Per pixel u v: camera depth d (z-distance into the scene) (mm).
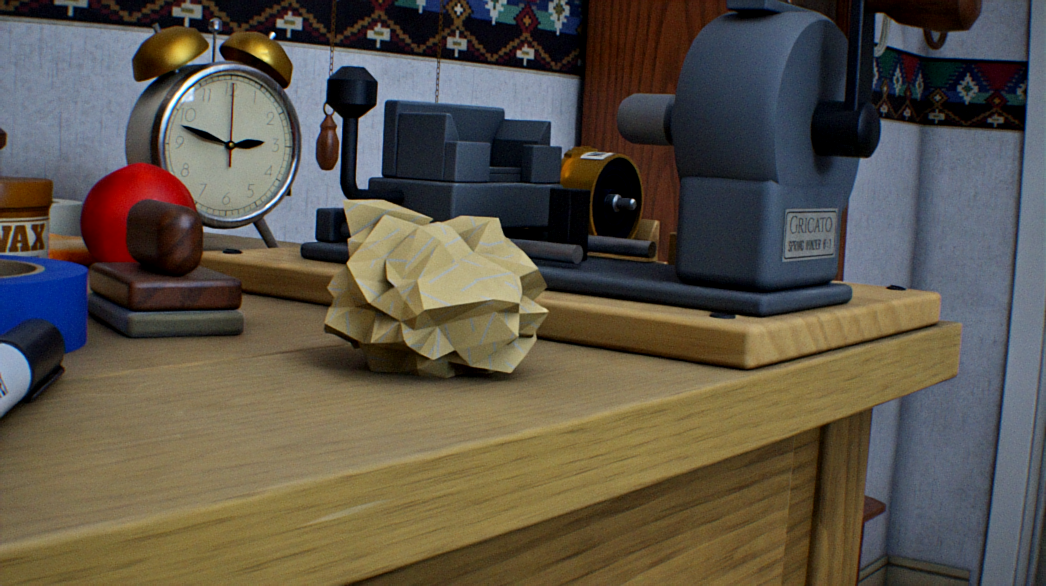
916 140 2406
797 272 519
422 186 594
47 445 305
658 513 458
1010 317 2353
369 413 366
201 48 749
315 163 1193
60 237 736
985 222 2370
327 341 489
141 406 356
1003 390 2368
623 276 541
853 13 507
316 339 492
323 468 303
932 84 2411
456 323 416
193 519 265
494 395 402
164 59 738
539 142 644
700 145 508
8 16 918
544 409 385
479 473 342
